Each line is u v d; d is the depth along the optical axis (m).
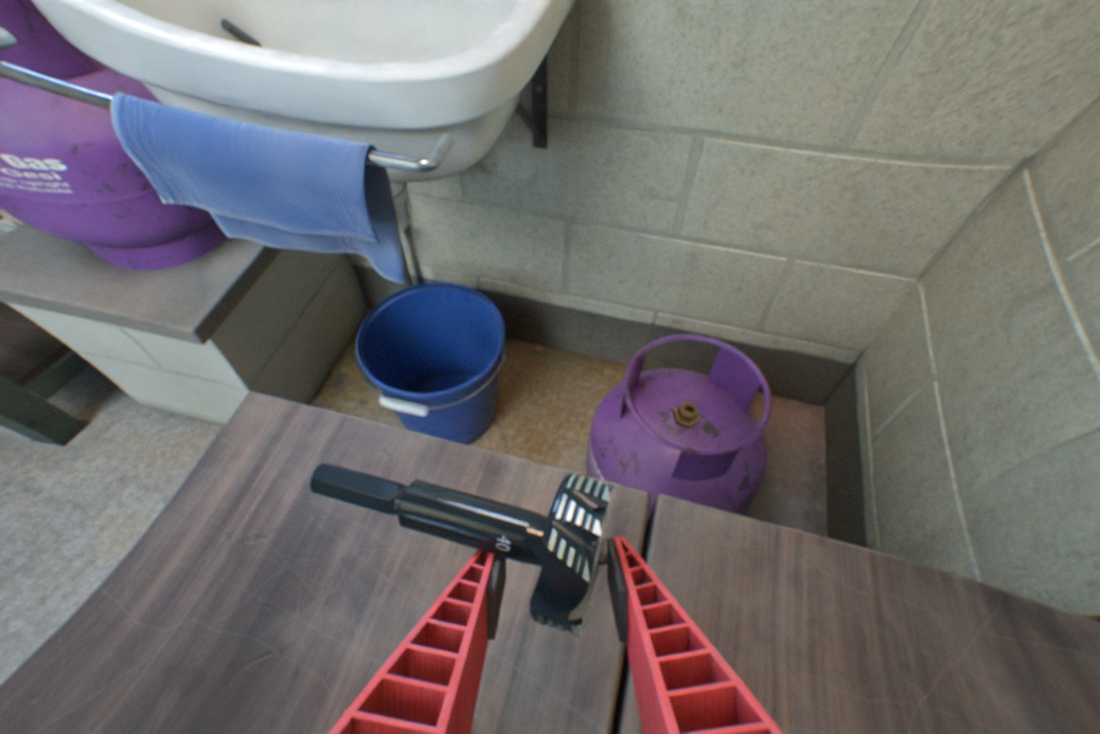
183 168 0.532
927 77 0.741
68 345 1.126
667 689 0.109
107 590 0.235
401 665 0.111
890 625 0.223
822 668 0.214
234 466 0.265
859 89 0.763
